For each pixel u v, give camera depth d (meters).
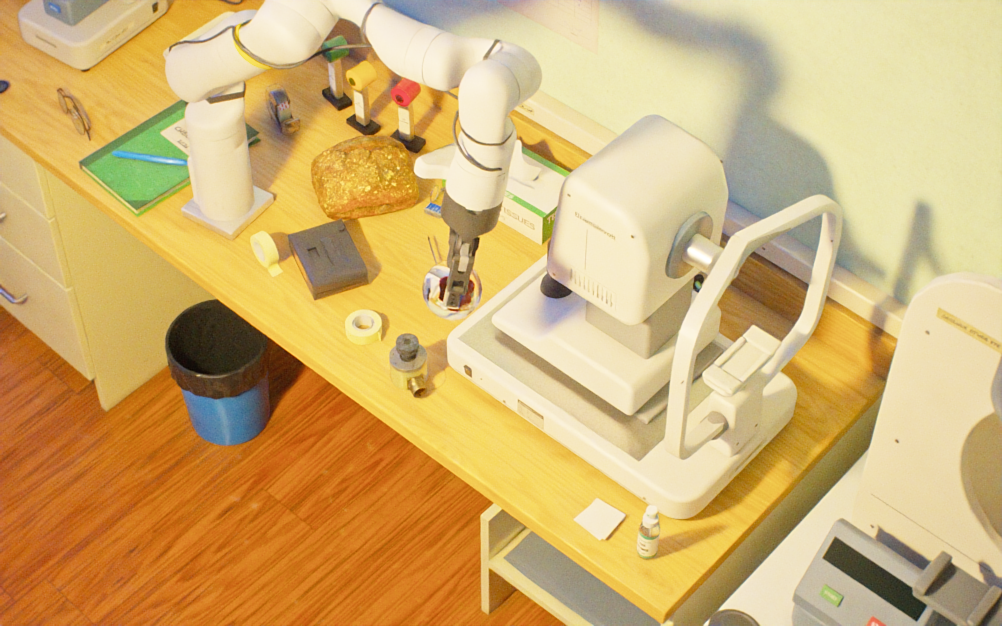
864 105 2.290
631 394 2.344
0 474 3.341
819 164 2.419
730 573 2.403
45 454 3.377
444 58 2.030
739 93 2.451
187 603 3.145
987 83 2.114
